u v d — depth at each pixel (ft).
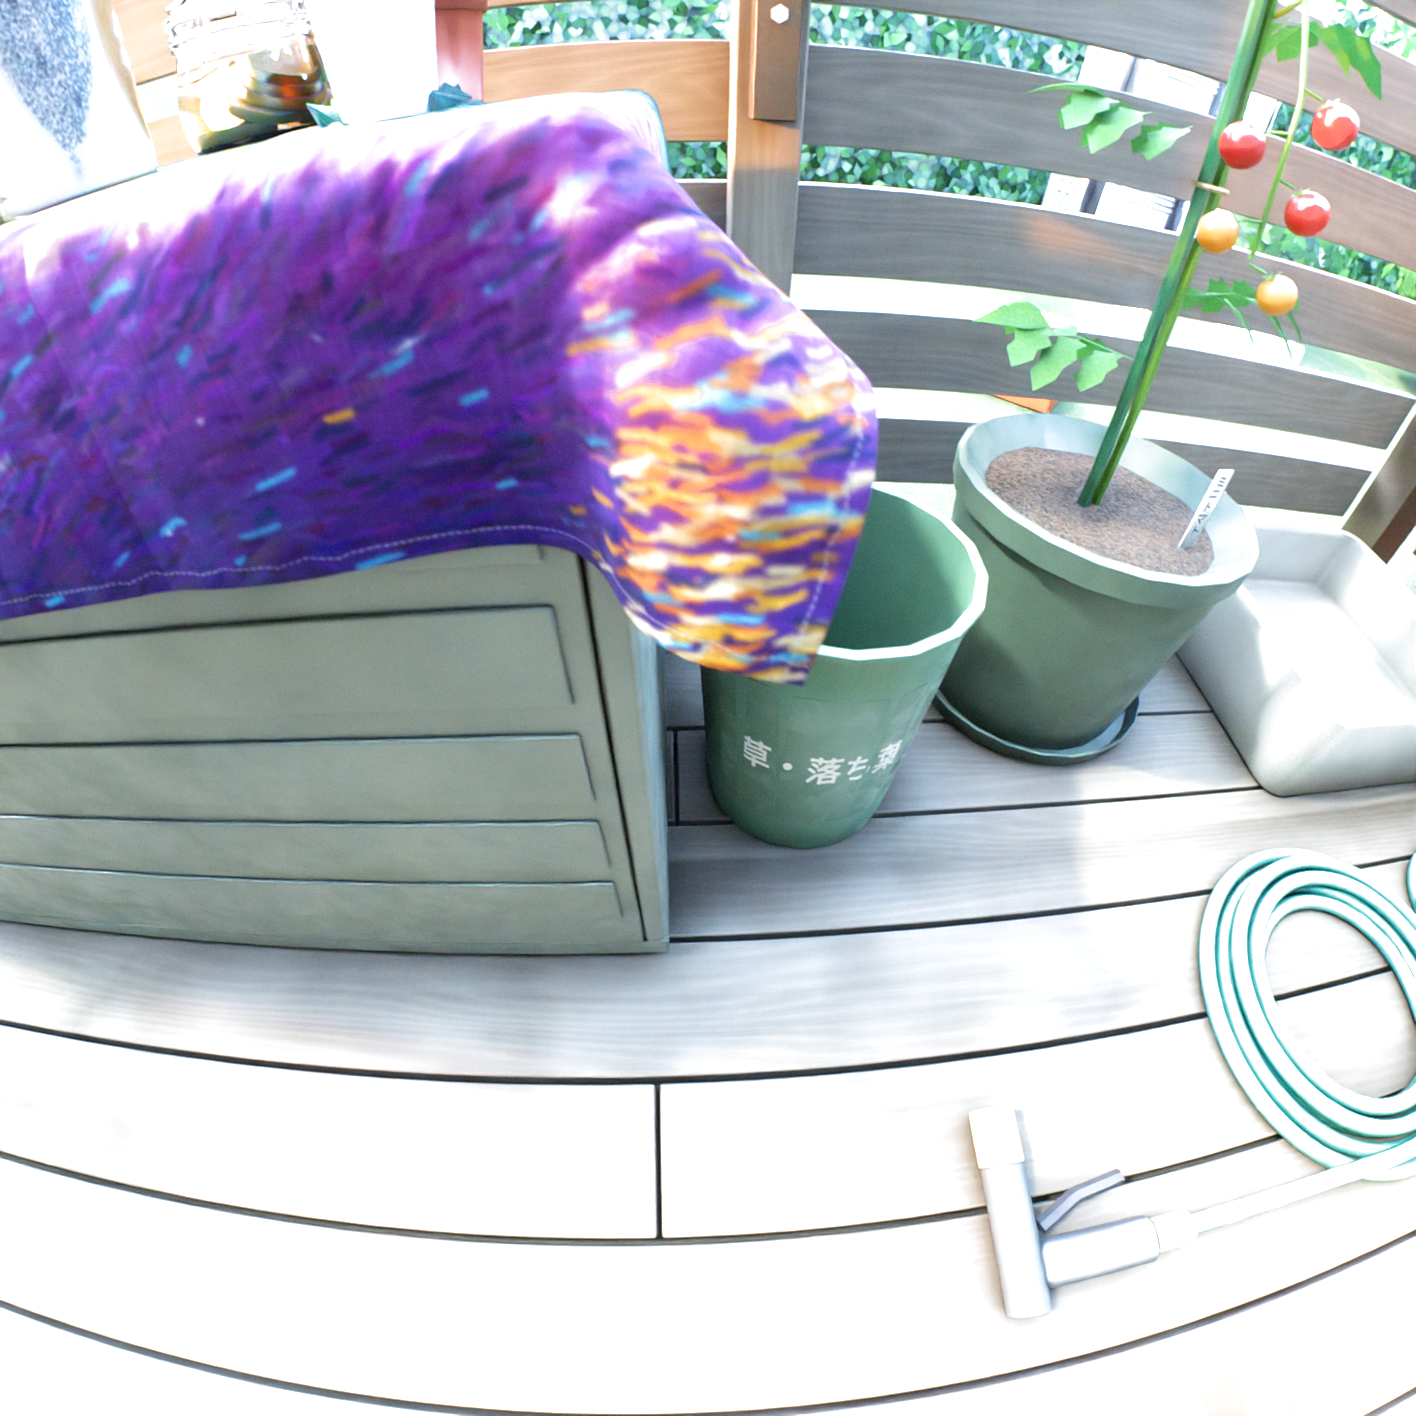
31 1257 1.137
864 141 1.810
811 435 0.535
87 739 0.997
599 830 1.251
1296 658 2.009
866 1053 1.648
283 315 0.490
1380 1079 1.460
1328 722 1.865
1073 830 2.090
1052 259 2.083
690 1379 1.153
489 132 0.423
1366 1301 1.083
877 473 2.806
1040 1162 1.440
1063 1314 1.200
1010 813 2.138
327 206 0.435
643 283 0.471
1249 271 2.034
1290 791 2.115
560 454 0.630
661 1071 1.621
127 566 0.652
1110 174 1.832
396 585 0.795
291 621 0.819
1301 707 1.969
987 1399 1.094
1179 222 4.820
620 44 1.574
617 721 1.018
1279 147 1.665
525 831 1.241
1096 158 1.796
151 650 0.833
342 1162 1.427
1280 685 2.065
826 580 0.603
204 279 0.454
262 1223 1.306
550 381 0.567
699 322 0.480
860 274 2.157
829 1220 1.380
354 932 1.660
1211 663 2.432
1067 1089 1.556
